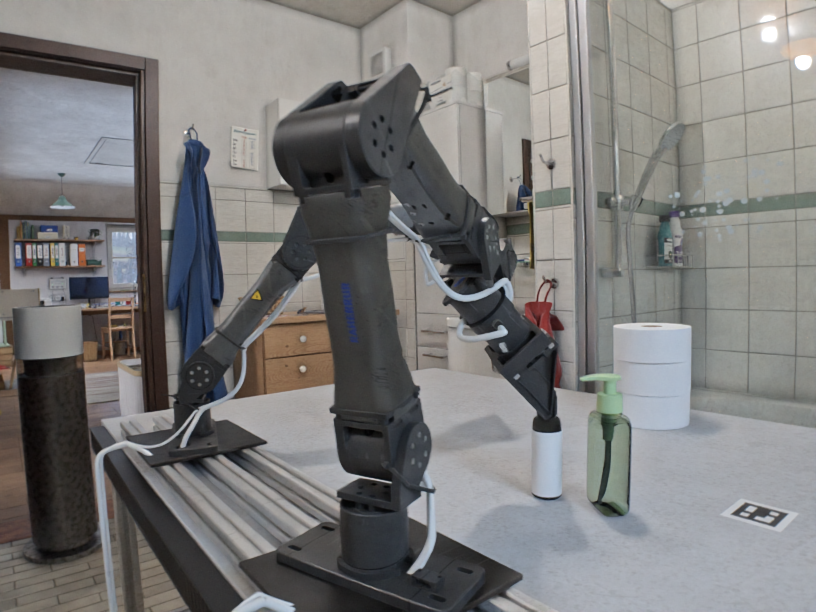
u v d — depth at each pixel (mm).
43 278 7345
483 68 2750
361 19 2918
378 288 427
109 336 7196
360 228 407
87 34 2158
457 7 2804
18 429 3702
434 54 2826
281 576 462
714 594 461
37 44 2029
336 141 386
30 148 5206
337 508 620
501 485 753
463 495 723
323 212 411
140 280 2352
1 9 1953
